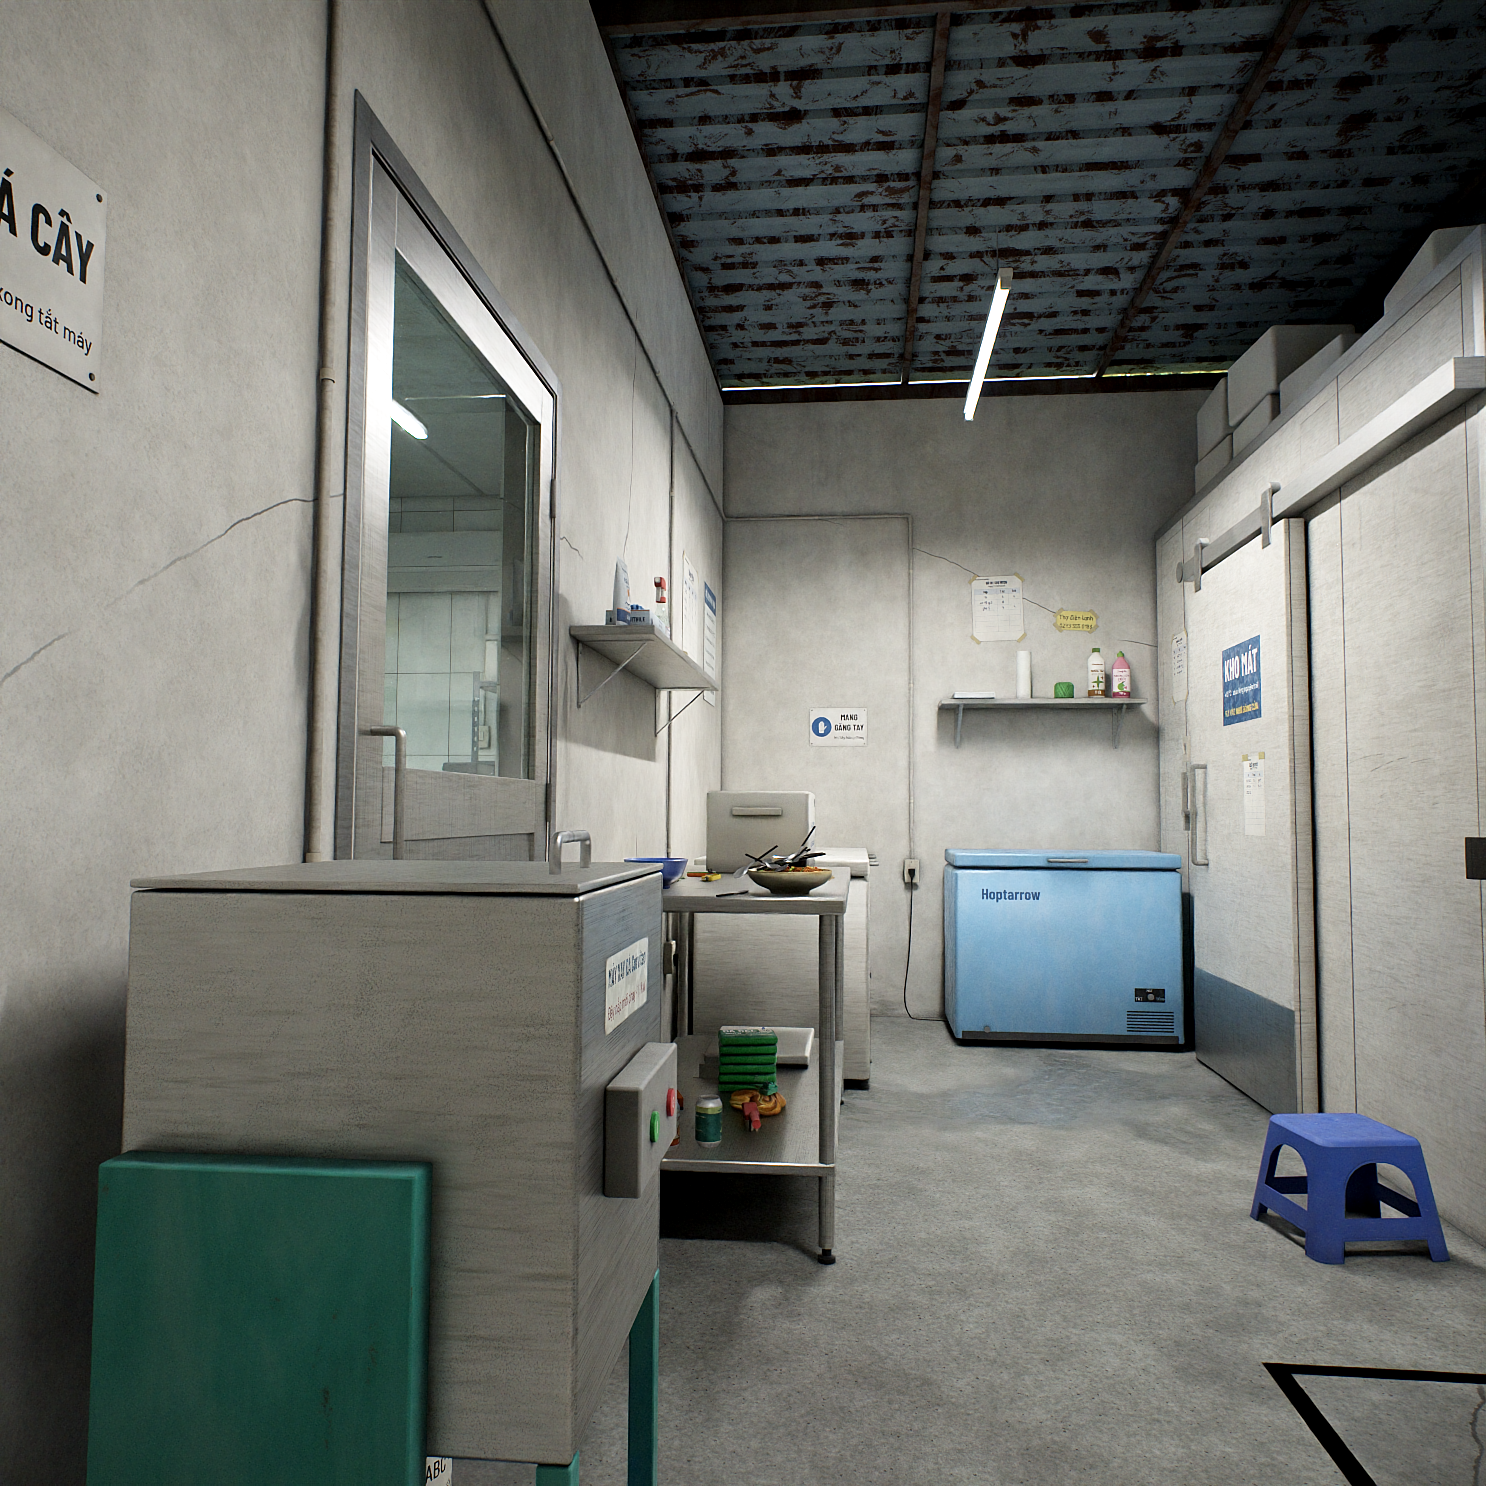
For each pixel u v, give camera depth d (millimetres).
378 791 1690
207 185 1247
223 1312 888
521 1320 904
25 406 975
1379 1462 1797
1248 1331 2249
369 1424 871
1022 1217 2877
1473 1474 1765
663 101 3628
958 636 5790
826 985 2609
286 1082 935
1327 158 3930
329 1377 876
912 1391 2009
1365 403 3331
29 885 979
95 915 1064
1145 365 5749
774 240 4519
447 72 1974
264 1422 879
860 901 4223
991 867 5008
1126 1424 1904
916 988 5706
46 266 996
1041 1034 4923
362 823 1636
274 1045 938
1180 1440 1856
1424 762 2984
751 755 5862
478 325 2134
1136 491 5742
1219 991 4424
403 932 933
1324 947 3626
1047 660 5737
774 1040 3241
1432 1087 2943
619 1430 1877
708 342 5532
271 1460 877
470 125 2091
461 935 928
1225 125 3725
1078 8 3223
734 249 4576
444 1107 920
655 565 3986
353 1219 882
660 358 4087
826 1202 2580
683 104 3640
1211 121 3755
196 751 1226
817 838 5801
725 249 4575
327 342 1498
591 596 3034
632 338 3583
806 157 3930
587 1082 947
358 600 1623
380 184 1698
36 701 988
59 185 1012
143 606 1135
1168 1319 2301
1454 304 2833
